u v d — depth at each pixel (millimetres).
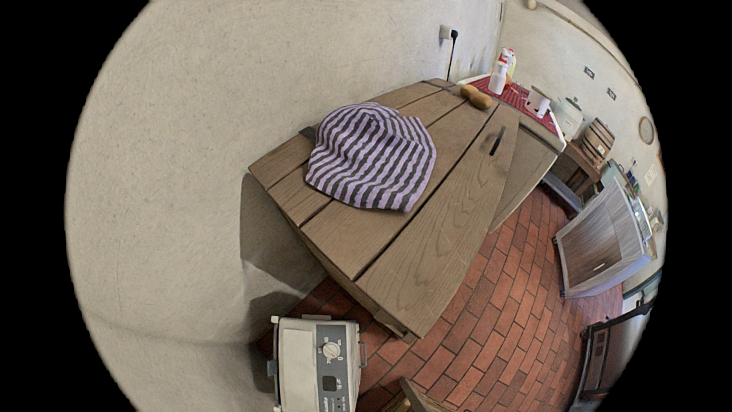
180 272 268
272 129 314
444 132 337
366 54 349
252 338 714
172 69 94
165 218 202
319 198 244
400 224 219
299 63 260
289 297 796
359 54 336
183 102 145
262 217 424
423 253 197
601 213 490
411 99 435
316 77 309
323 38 250
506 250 1051
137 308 147
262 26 157
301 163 290
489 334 760
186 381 184
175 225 228
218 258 360
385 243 207
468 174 267
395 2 261
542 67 867
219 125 222
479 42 741
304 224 230
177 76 109
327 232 215
